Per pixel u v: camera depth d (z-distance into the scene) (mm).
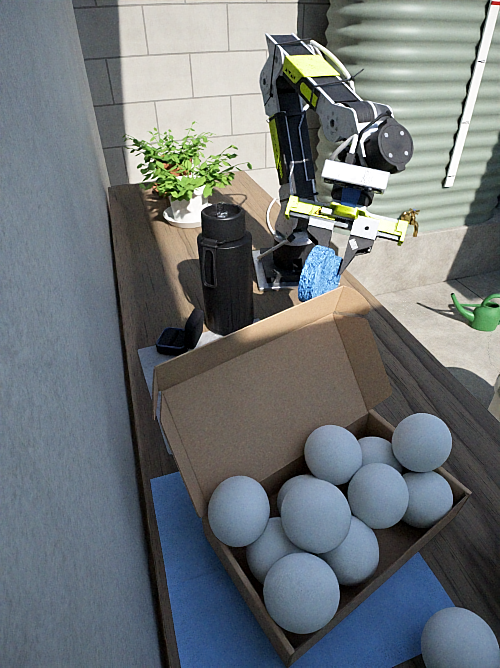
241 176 1499
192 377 433
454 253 2361
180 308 830
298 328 496
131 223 1174
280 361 482
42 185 324
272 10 1894
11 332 184
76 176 589
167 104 2007
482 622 341
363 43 1659
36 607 142
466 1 1561
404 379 661
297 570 342
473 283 2467
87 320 420
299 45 713
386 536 459
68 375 281
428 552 446
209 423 438
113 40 1776
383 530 464
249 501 386
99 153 1559
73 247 426
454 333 2083
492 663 318
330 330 518
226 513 381
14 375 176
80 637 180
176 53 1884
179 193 1035
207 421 437
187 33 1848
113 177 2138
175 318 803
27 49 366
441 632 337
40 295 250
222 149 2229
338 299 504
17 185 245
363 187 546
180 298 859
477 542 452
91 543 240
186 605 408
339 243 2113
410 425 447
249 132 2218
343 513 374
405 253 2239
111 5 1695
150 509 492
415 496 432
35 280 245
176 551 451
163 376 399
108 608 241
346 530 374
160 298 860
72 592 185
